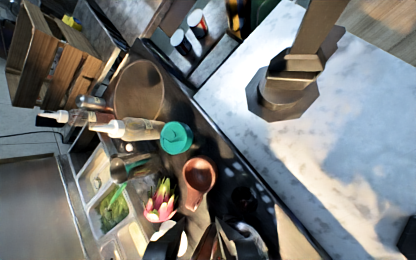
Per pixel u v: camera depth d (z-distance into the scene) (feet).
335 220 1.064
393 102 0.946
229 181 1.082
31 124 2.244
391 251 0.930
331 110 1.095
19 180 1.654
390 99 0.953
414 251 0.868
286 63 0.760
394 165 0.935
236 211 1.050
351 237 1.020
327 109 1.106
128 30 1.789
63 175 1.987
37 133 2.218
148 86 1.538
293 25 1.232
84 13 2.102
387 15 2.575
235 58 1.467
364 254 0.987
